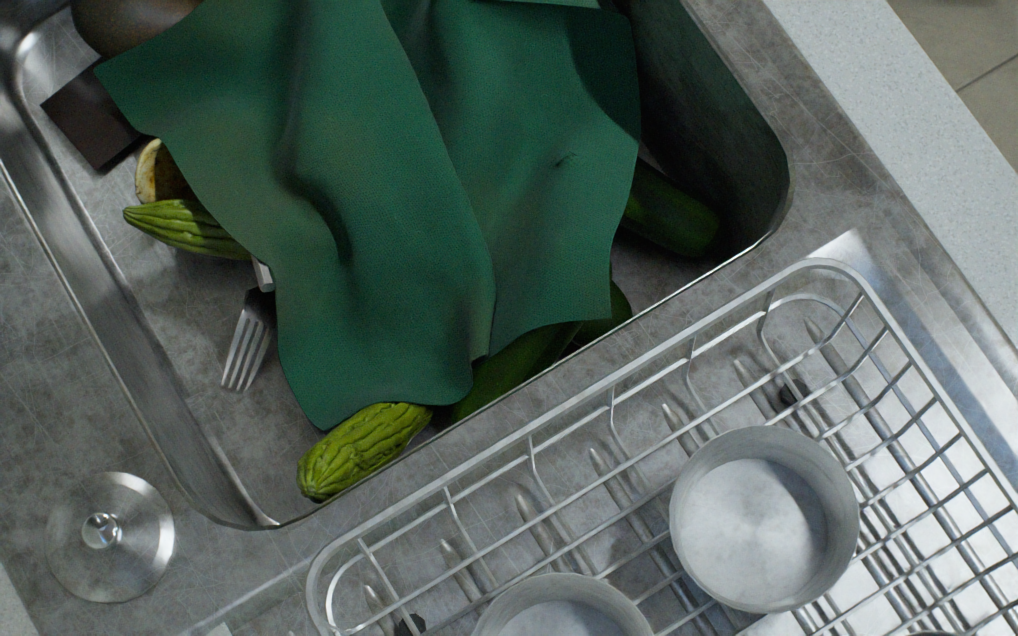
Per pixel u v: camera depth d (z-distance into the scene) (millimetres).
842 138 904
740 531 831
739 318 880
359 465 903
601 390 771
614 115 1028
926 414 866
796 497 836
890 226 890
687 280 1063
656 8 970
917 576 831
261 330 1037
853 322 827
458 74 1012
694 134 1019
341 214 1012
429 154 1010
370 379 1027
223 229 1021
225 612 833
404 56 1042
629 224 1046
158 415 918
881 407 867
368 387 1020
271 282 982
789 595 821
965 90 1892
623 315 1019
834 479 811
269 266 990
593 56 1036
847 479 799
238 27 1080
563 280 953
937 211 895
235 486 1024
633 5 1000
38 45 1116
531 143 1034
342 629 836
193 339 1054
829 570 807
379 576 831
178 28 1057
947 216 894
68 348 874
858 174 898
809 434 864
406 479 852
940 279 880
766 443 824
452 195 1007
